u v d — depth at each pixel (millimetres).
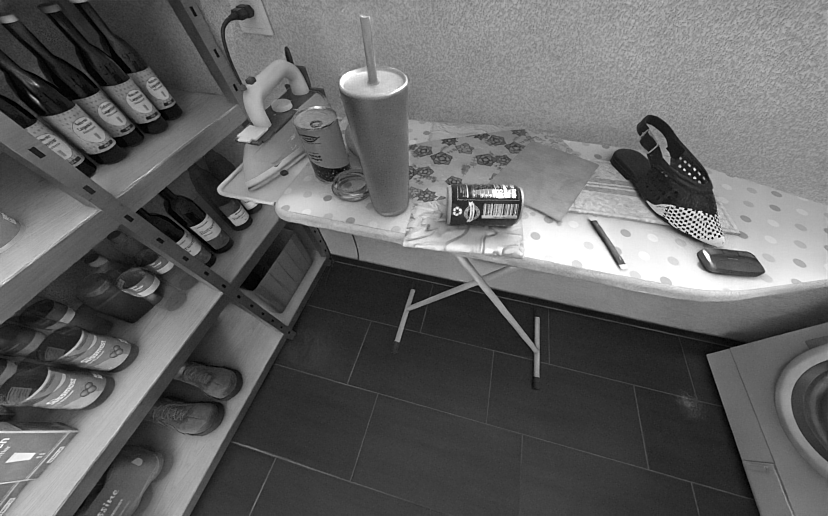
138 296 683
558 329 1251
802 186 596
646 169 494
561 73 533
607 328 1253
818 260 407
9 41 587
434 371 1146
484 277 868
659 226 446
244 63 676
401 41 555
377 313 1296
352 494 919
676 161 465
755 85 479
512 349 1198
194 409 922
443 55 557
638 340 1221
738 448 976
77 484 552
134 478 773
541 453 984
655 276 391
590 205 468
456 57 554
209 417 914
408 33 540
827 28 407
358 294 1355
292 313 1201
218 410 947
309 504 905
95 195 487
